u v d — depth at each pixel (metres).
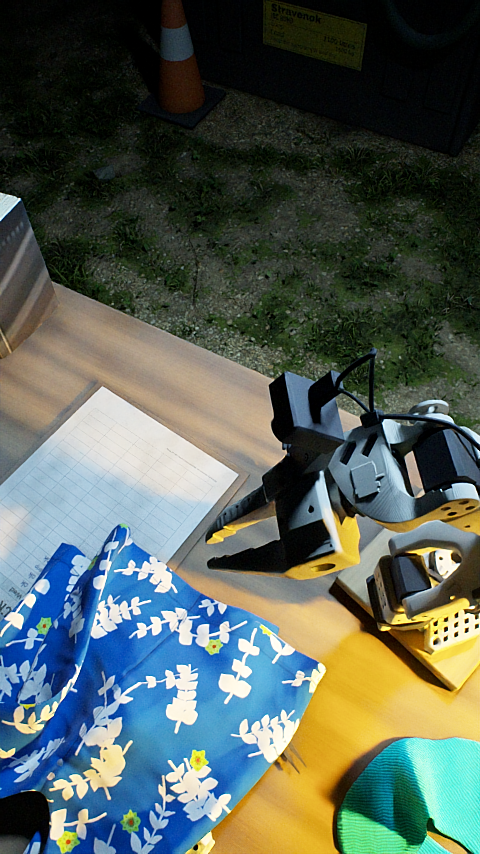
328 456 0.362
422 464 0.357
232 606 0.643
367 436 0.377
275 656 0.618
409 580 0.519
